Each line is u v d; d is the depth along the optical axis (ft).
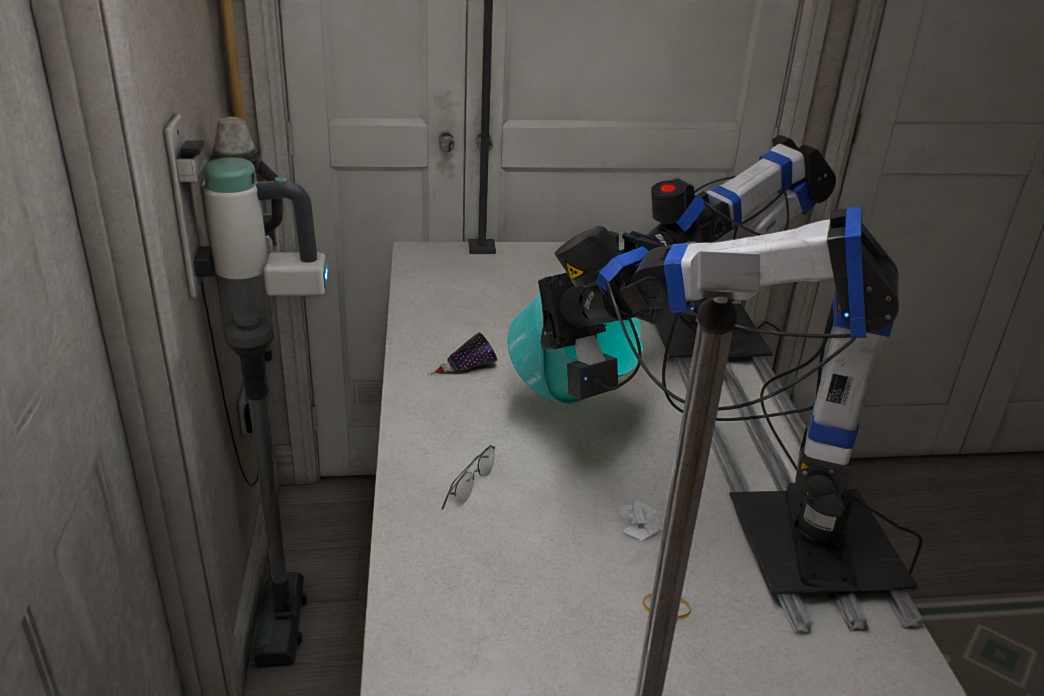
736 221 5.222
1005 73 7.106
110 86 3.950
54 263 3.949
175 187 4.917
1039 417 9.013
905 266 7.936
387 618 3.677
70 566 4.095
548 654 3.558
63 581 4.047
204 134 5.734
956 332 8.373
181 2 5.197
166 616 5.587
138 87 4.163
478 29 6.468
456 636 3.614
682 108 6.977
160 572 5.377
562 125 6.921
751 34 6.732
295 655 6.633
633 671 3.505
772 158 5.293
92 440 4.363
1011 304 8.253
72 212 4.154
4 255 3.472
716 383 2.135
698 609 3.794
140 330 4.579
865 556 3.989
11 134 3.598
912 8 6.738
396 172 6.989
